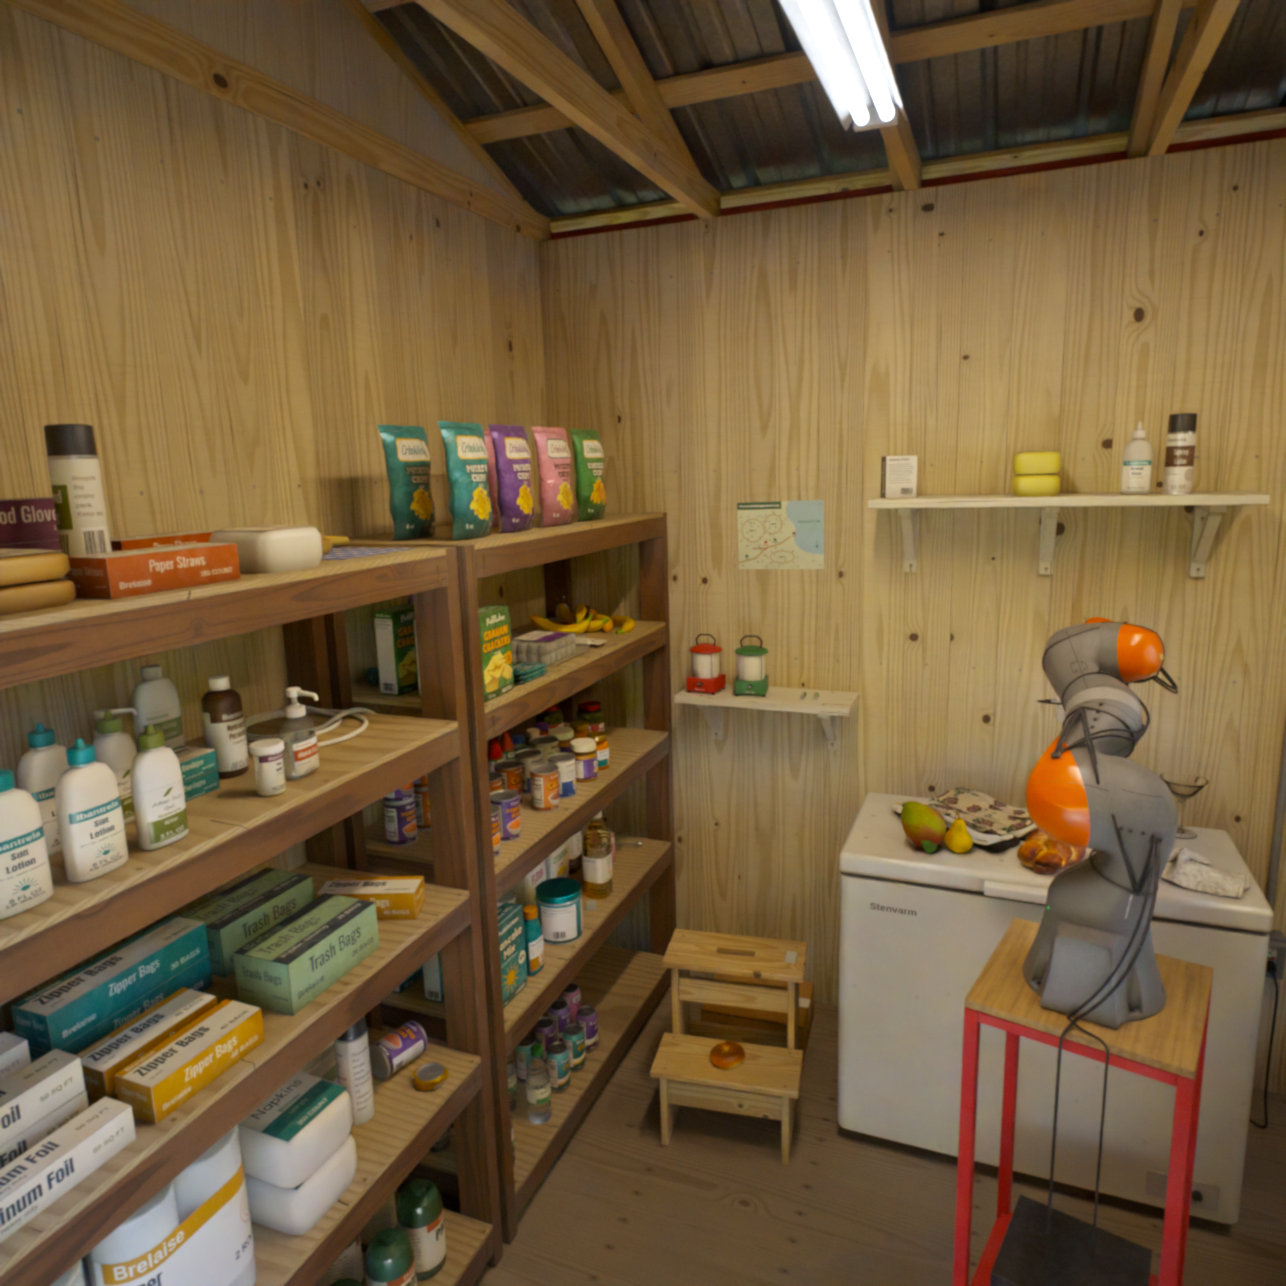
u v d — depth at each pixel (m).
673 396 2.922
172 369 1.722
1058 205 2.416
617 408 3.004
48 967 1.079
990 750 2.743
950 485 2.649
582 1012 2.701
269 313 1.938
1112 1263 1.799
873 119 1.889
